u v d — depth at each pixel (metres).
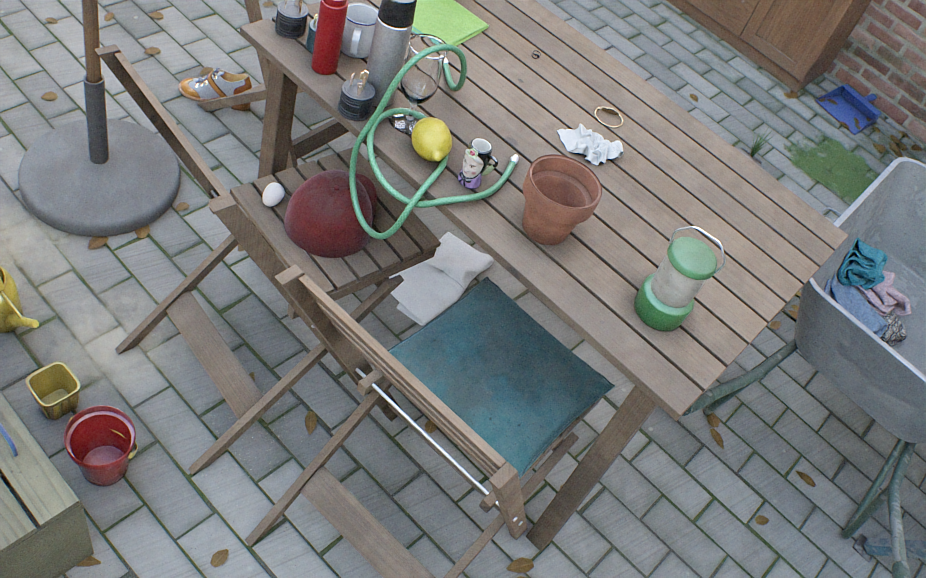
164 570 1.763
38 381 1.891
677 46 3.684
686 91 3.461
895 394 1.949
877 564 2.218
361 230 1.826
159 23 2.910
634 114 1.947
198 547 1.813
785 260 1.751
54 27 2.767
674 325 1.521
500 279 2.534
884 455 2.472
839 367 2.051
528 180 1.518
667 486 2.214
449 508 2.023
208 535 1.835
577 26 3.570
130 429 1.819
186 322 2.027
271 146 2.017
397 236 1.914
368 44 1.803
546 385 1.698
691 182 1.837
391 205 1.972
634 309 1.550
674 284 1.455
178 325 2.032
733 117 3.427
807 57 3.557
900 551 1.652
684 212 1.765
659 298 1.494
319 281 1.779
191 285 2.052
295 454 2.014
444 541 1.966
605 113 1.920
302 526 1.906
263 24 1.821
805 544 2.200
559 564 2.001
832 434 2.472
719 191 1.843
